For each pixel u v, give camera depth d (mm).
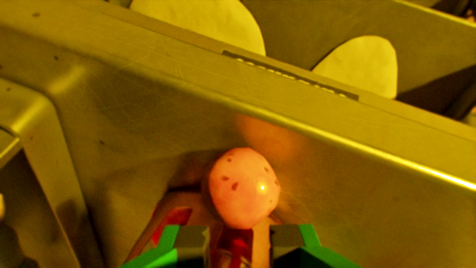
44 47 174
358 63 336
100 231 328
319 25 326
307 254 101
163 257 99
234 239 213
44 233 373
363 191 175
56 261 439
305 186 186
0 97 190
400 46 316
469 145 169
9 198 331
